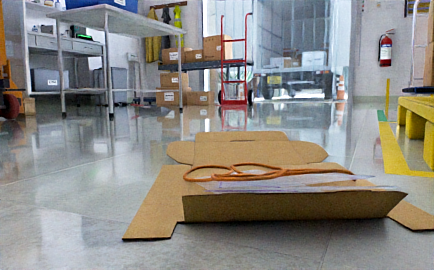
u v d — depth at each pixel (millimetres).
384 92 4778
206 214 418
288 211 421
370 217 443
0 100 2203
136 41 6144
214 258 349
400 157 864
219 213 418
